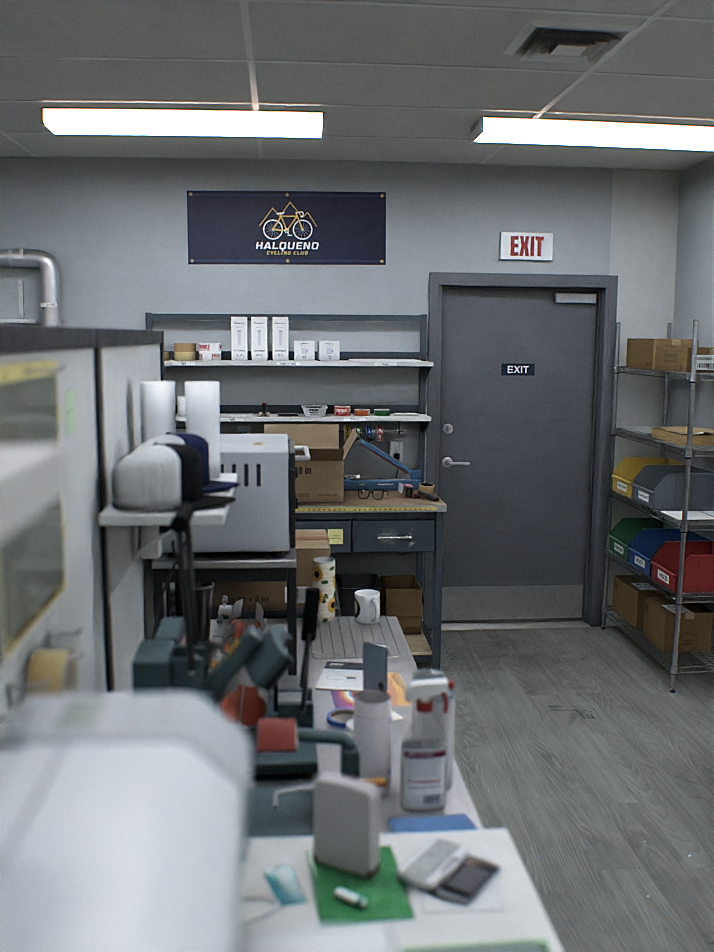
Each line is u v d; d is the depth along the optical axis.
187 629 1.612
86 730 0.694
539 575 5.605
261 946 0.661
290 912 1.331
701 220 4.948
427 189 5.113
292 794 1.815
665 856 3.073
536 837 3.201
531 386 5.421
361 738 1.865
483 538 5.541
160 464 1.840
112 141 4.531
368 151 4.783
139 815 0.572
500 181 5.137
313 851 1.493
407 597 5.000
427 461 5.339
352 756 1.708
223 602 2.946
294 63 3.223
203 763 0.673
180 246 5.054
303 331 5.180
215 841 0.592
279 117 3.929
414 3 2.617
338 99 3.722
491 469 5.479
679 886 2.897
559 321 5.375
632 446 5.436
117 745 0.672
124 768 0.635
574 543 5.592
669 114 3.881
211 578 2.500
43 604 1.296
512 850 1.500
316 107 3.856
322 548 3.147
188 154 4.872
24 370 1.216
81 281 5.040
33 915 0.468
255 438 2.803
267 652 1.631
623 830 3.243
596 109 3.827
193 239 5.052
